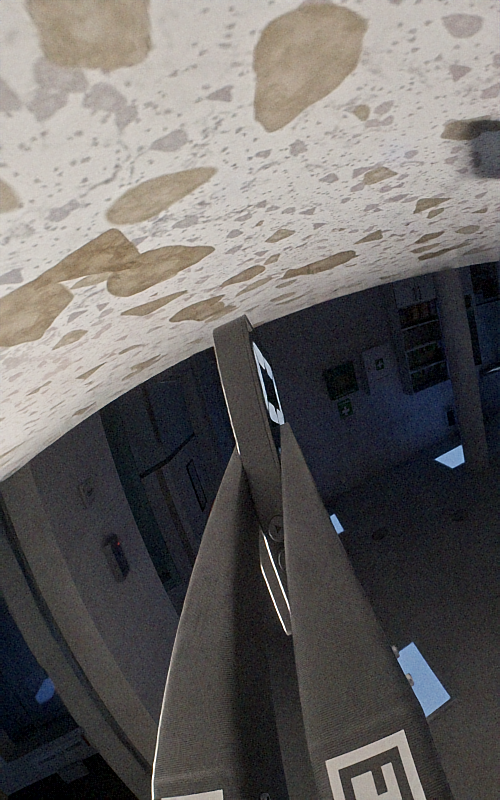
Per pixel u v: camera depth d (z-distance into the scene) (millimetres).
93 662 761
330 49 55
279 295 333
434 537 3440
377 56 63
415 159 136
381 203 182
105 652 793
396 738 53
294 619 69
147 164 56
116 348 182
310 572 77
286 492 96
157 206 78
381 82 75
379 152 119
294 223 162
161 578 2586
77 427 928
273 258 205
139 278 116
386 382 4846
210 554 79
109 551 983
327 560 80
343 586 75
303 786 1557
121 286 109
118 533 1139
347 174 130
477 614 2444
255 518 108
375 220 212
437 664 2155
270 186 111
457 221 279
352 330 4591
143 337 204
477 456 4357
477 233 354
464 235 349
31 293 56
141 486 2314
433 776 50
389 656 65
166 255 114
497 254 589
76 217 50
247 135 73
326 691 59
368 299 4622
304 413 4451
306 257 238
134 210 70
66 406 211
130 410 2168
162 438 2441
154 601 1318
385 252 325
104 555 968
